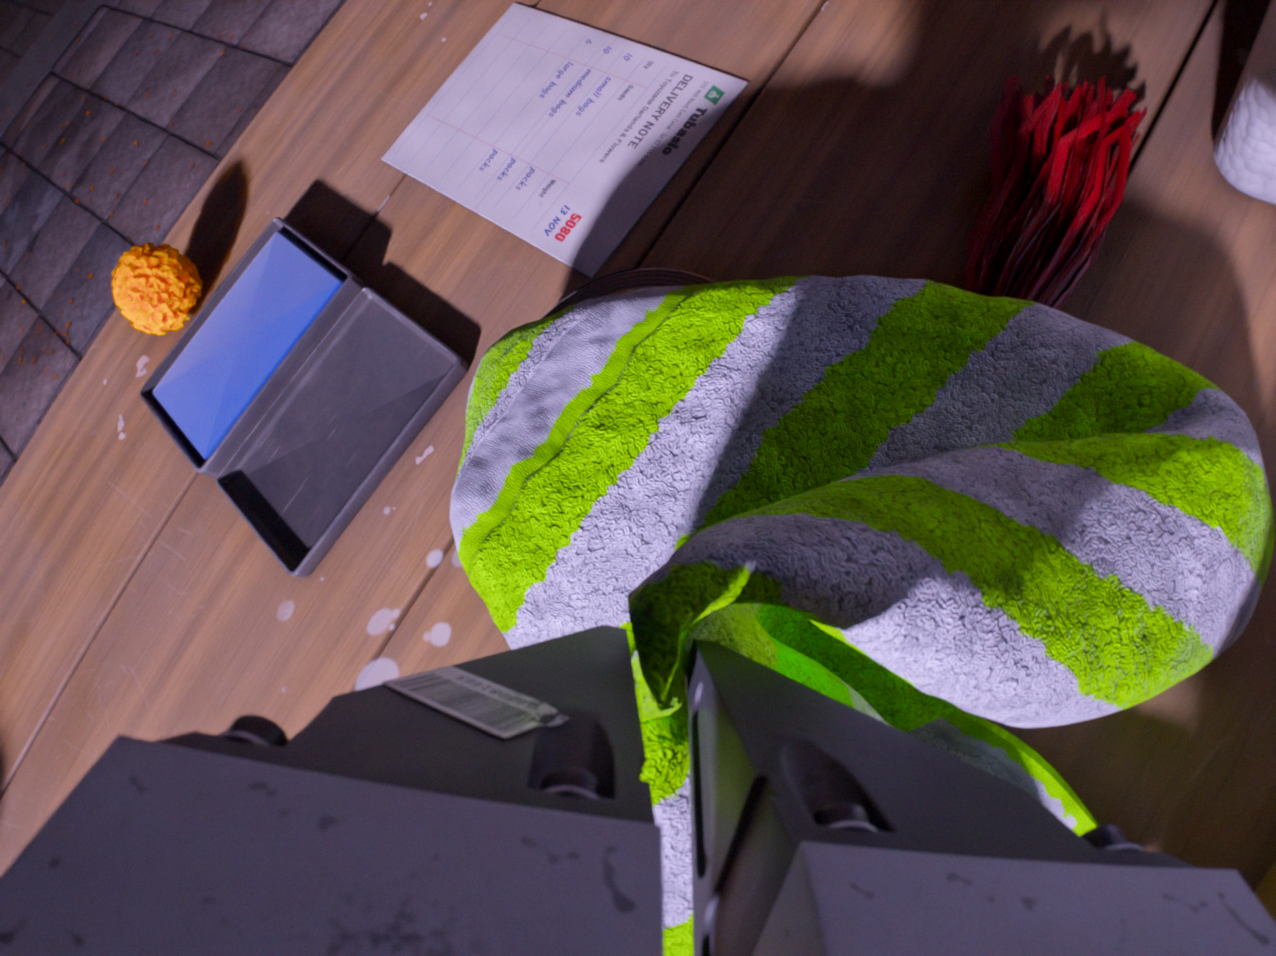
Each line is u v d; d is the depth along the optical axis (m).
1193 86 0.237
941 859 0.057
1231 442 0.166
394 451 0.290
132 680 0.310
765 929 0.061
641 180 0.298
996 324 0.192
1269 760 0.178
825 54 0.290
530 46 0.345
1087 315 0.228
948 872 0.056
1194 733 0.186
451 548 0.277
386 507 0.292
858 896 0.053
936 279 0.248
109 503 0.348
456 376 0.293
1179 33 0.244
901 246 0.255
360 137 0.367
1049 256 0.221
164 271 0.341
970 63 0.268
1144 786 0.187
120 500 0.346
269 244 0.343
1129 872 0.058
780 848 0.061
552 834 0.053
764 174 0.282
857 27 0.289
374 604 0.281
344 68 0.391
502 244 0.313
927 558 0.128
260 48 1.849
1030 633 0.135
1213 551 0.158
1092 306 0.228
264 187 0.381
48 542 0.357
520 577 0.195
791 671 0.141
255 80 1.807
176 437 0.324
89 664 0.322
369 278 0.333
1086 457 0.162
